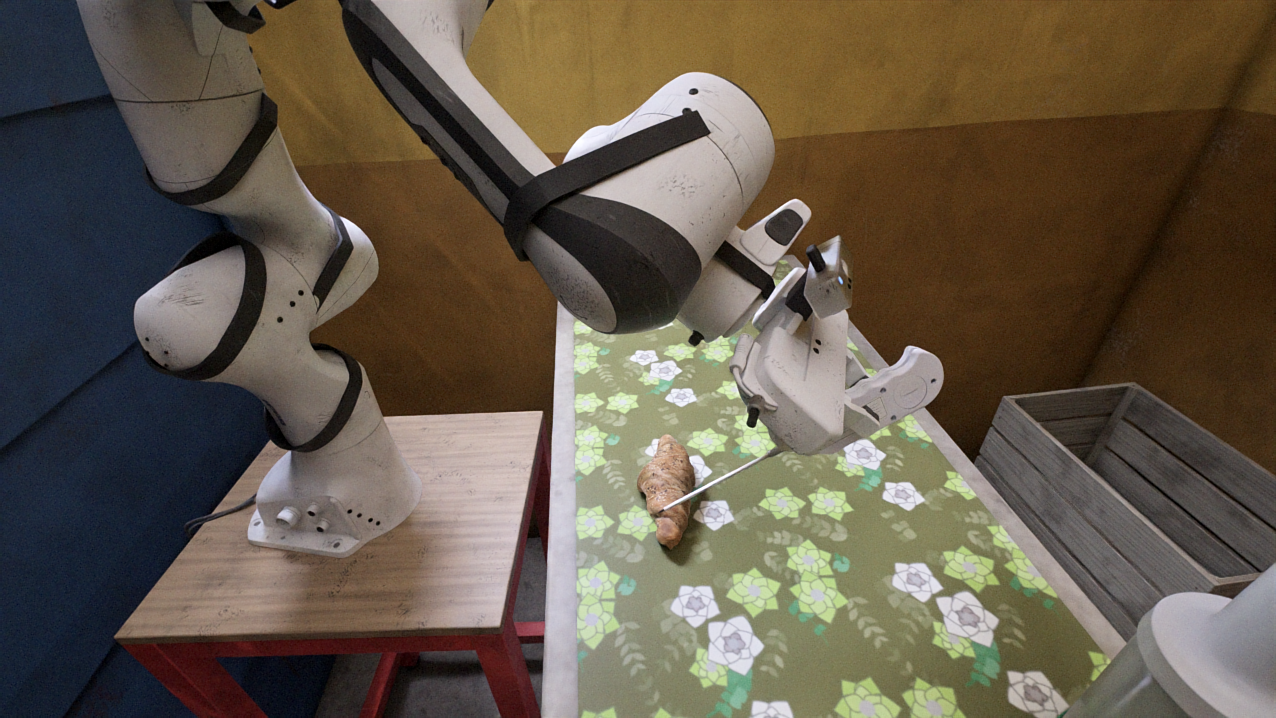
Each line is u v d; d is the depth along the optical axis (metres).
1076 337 1.425
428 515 0.758
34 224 0.701
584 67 0.978
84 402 0.757
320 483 0.681
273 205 0.520
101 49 0.420
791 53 0.995
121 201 0.835
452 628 0.621
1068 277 1.319
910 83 1.041
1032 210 1.212
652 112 0.328
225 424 1.033
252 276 0.518
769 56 0.994
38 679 0.668
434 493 0.791
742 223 1.168
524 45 0.951
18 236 0.680
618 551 0.584
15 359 0.665
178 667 0.670
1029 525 1.238
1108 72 1.062
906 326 1.357
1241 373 1.135
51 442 0.708
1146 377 1.335
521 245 0.327
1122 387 1.292
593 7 0.929
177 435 0.916
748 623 0.512
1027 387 1.508
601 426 0.753
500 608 0.638
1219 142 1.139
